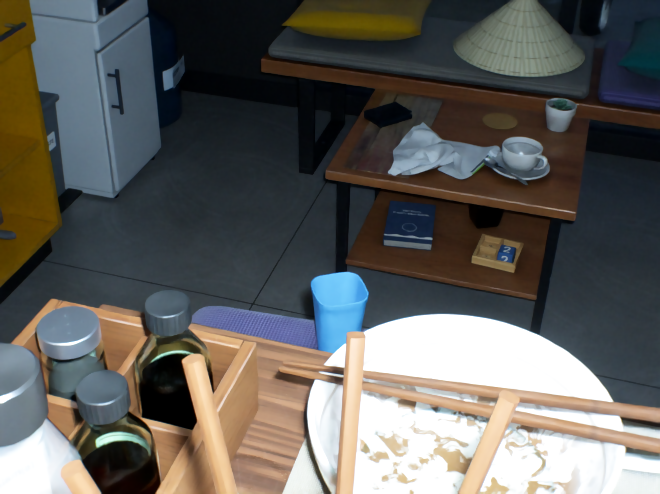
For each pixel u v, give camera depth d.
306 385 0.656
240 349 0.594
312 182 2.953
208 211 2.796
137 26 2.733
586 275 2.556
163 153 3.095
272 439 0.612
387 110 2.406
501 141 2.319
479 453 0.327
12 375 0.374
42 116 2.338
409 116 2.398
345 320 1.074
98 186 2.817
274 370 0.669
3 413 0.367
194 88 3.492
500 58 2.612
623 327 2.368
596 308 2.432
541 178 2.166
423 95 2.537
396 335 0.598
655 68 2.468
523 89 2.601
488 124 2.388
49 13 2.520
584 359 2.261
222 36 3.340
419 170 2.158
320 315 1.076
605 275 2.558
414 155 2.215
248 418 0.614
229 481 0.349
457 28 2.886
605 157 3.132
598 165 3.084
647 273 2.570
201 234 2.690
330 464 0.492
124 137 2.780
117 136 2.735
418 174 2.171
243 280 2.506
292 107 3.409
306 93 2.831
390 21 2.633
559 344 2.307
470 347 0.607
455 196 2.112
